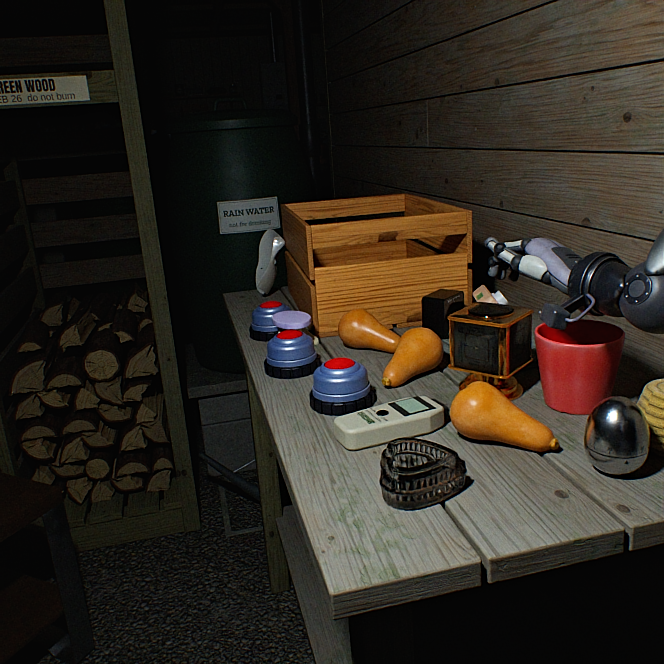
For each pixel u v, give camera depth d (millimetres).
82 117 6440
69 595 1505
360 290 1170
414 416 776
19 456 2049
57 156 2450
